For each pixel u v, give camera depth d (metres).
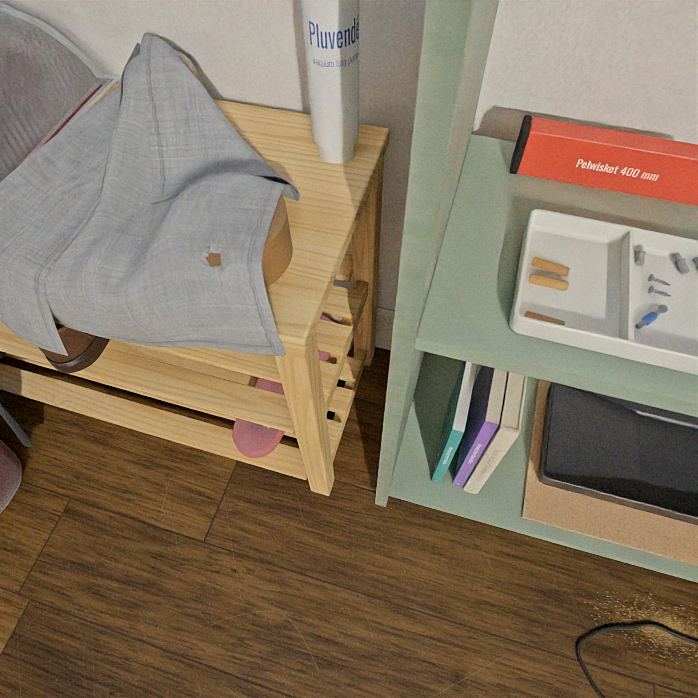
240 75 0.597
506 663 0.713
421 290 0.347
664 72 0.465
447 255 0.446
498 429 0.575
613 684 0.697
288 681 0.706
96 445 0.889
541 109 0.528
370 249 0.692
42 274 0.465
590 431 0.780
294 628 0.740
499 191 0.486
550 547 0.792
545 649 0.721
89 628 0.742
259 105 0.624
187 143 0.524
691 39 0.437
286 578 0.775
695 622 0.734
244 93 0.616
